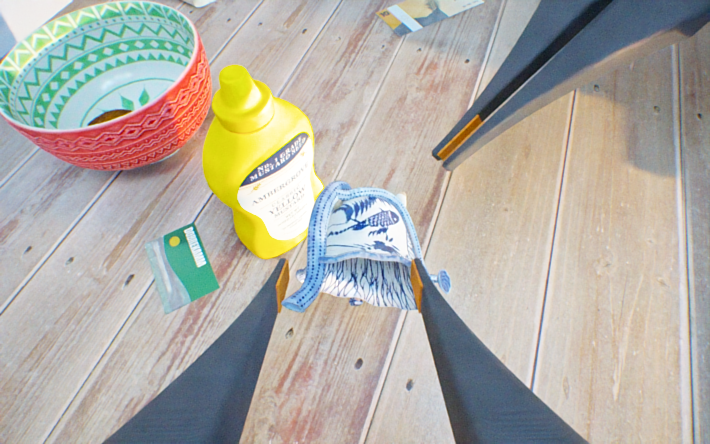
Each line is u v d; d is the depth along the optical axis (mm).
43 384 337
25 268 395
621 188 411
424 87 502
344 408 317
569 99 480
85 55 462
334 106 492
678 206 397
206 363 126
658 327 338
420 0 598
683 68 498
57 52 440
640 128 452
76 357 347
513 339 338
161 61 487
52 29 426
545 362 328
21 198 440
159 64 489
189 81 377
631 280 360
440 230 396
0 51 569
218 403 110
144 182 444
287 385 328
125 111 468
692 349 328
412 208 410
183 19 418
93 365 343
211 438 100
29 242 410
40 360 347
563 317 346
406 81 509
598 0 182
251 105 253
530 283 363
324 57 541
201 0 622
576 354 330
